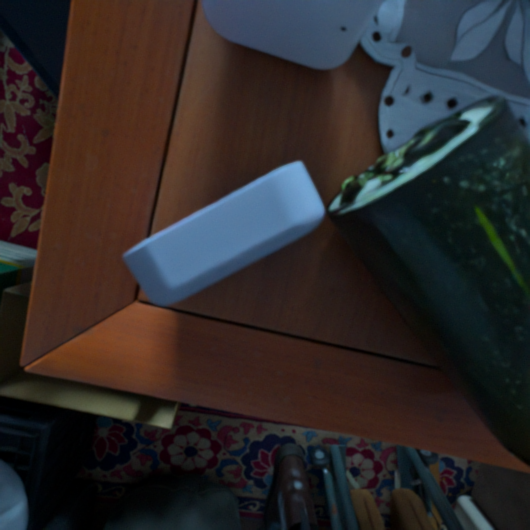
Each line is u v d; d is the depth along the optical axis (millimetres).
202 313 162
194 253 87
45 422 503
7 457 500
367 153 152
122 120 145
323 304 164
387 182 104
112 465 734
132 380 166
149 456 734
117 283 157
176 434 728
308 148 151
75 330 160
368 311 166
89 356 163
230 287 160
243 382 169
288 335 168
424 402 176
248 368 168
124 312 160
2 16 359
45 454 508
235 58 143
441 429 179
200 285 90
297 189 87
